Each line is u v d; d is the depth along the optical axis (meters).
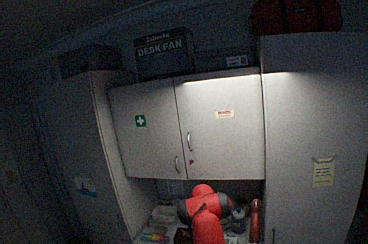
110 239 1.359
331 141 0.728
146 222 1.487
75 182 1.293
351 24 0.942
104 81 1.146
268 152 0.834
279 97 0.758
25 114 1.975
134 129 1.176
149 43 1.174
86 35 1.533
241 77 0.918
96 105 1.074
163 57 1.168
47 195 2.174
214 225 0.599
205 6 1.216
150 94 1.085
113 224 1.285
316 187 0.795
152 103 1.095
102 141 1.111
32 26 1.082
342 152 0.721
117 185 1.202
